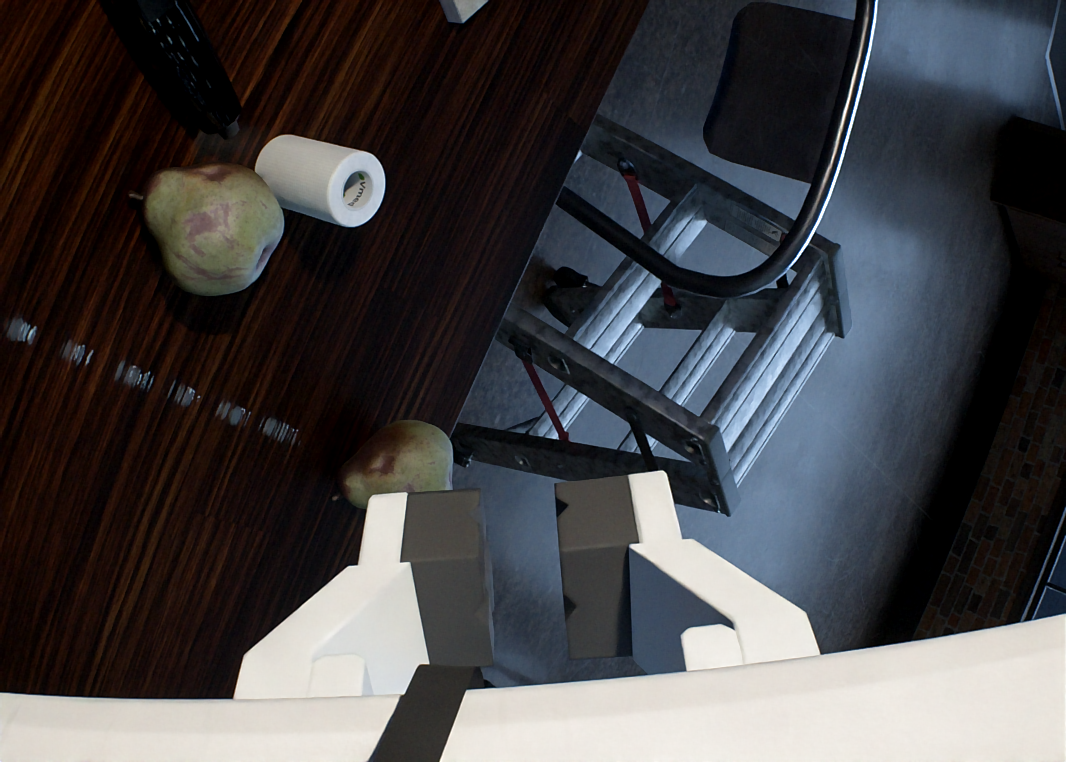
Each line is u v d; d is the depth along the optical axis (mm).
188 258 556
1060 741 81
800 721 88
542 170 849
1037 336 5960
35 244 528
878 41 3418
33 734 88
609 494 136
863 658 94
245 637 751
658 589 123
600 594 130
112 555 634
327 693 105
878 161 3699
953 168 4402
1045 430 5801
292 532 759
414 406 821
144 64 545
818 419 3967
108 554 631
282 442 725
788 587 4306
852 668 93
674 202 1743
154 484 647
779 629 109
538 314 2431
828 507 4375
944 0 3815
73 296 559
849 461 4402
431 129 741
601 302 1656
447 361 834
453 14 705
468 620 131
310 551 779
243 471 705
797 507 4085
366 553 128
